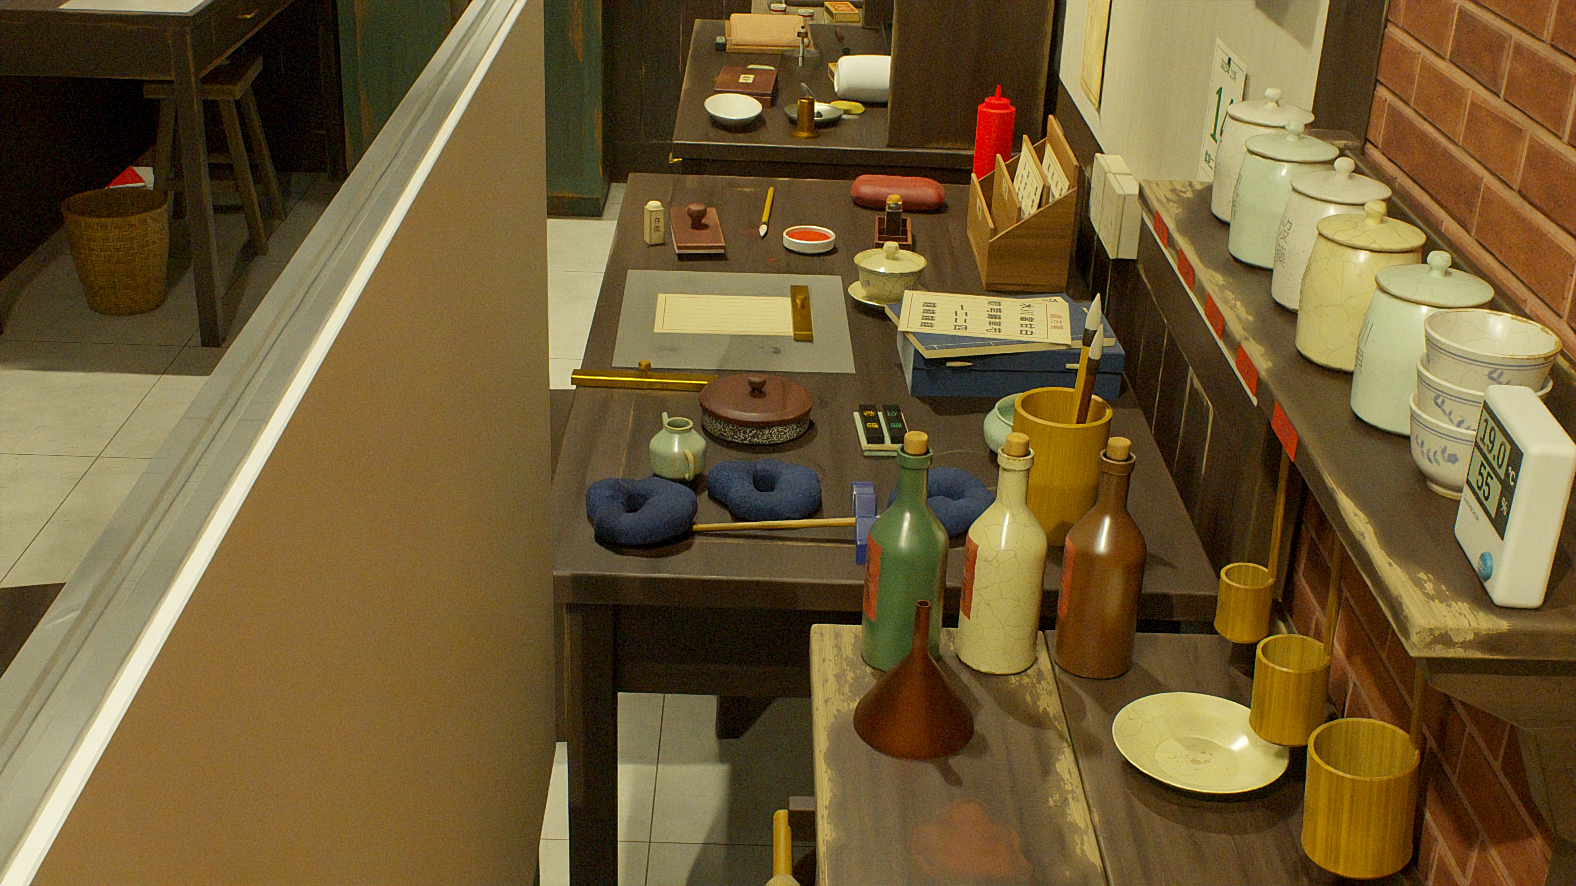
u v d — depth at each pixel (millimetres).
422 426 860
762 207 2732
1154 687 1557
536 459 1373
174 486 557
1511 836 1108
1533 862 1076
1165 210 1383
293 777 619
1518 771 1101
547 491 1463
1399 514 927
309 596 636
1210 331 1880
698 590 1706
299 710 625
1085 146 2629
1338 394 1068
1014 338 2091
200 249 4105
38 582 3204
